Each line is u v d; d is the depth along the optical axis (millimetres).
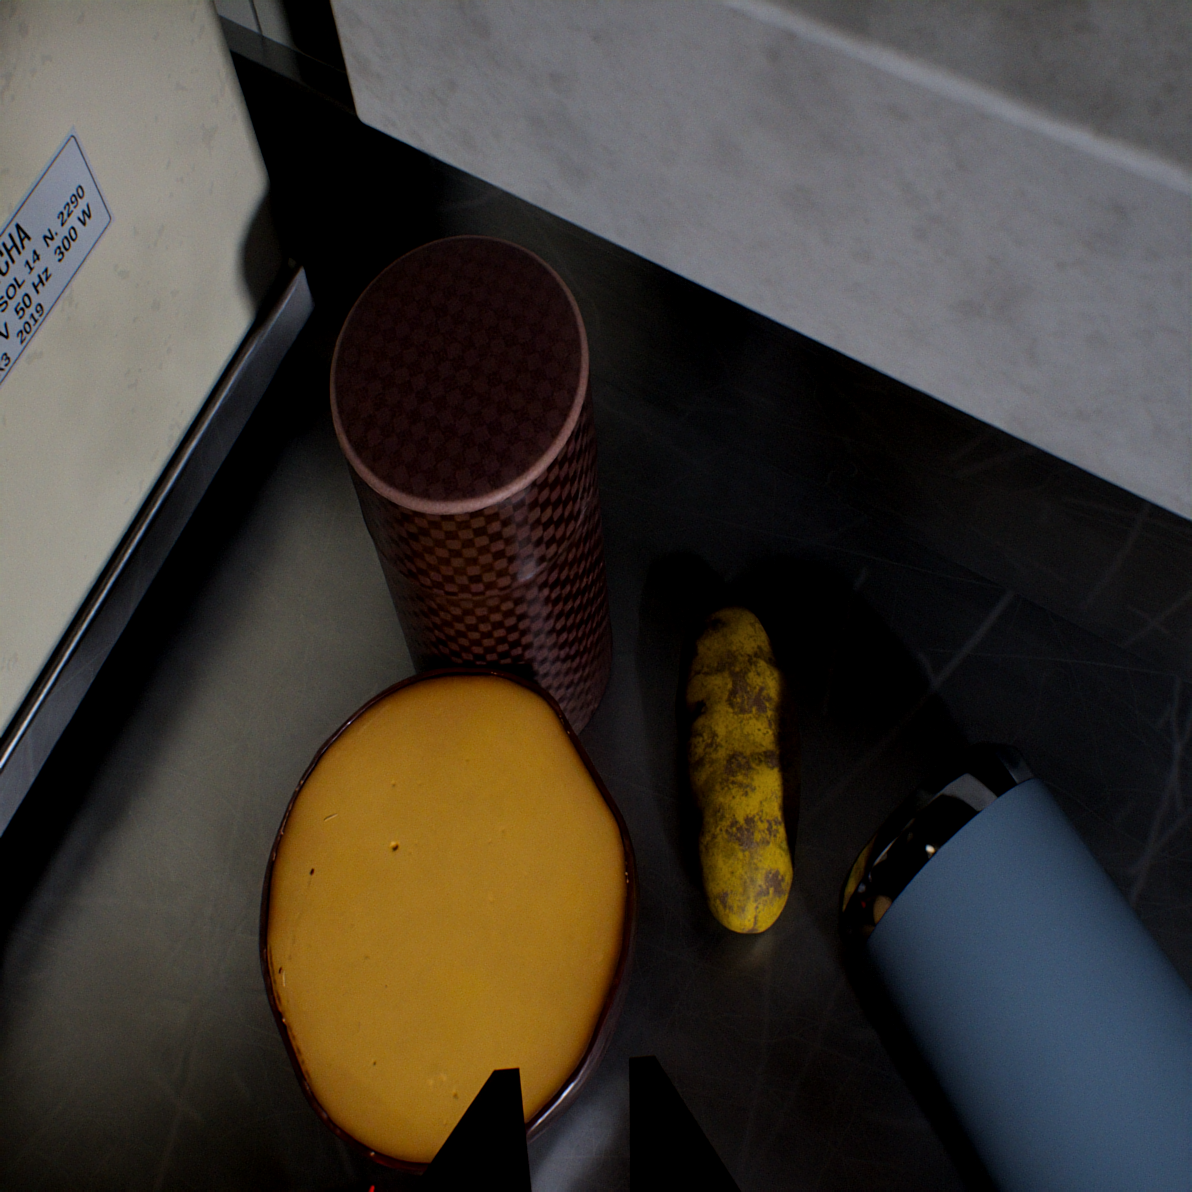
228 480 572
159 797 517
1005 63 322
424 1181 66
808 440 525
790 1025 464
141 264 463
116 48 420
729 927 461
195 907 498
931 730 503
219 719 528
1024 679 508
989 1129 391
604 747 510
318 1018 417
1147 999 380
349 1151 459
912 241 363
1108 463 381
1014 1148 384
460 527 383
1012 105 318
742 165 379
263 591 549
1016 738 499
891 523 533
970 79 321
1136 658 507
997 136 324
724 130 373
